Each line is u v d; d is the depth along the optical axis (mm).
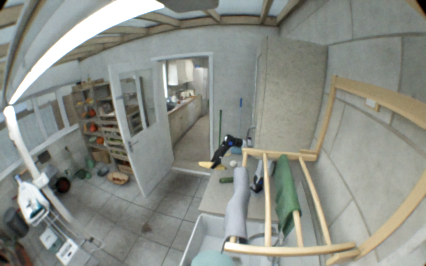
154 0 63
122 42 1846
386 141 190
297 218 316
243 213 344
